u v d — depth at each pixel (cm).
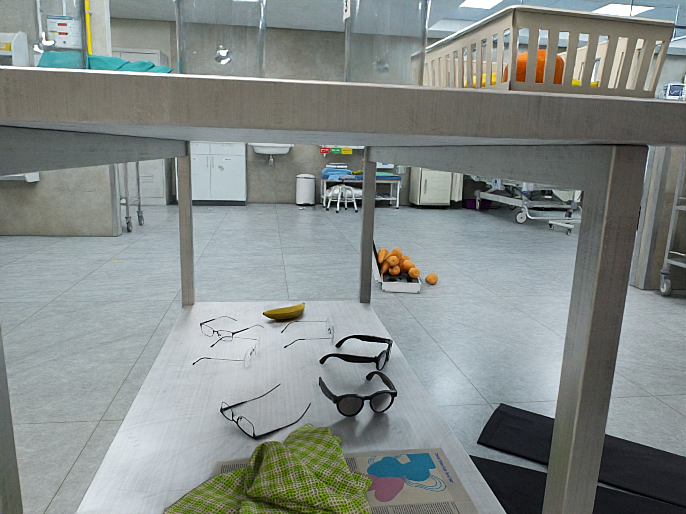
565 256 411.5
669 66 777.6
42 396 160.0
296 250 402.0
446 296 286.2
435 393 170.5
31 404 154.9
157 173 656.9
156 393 112.8
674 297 298.5
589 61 49.7
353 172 726.0
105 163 82.3
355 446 95.0
